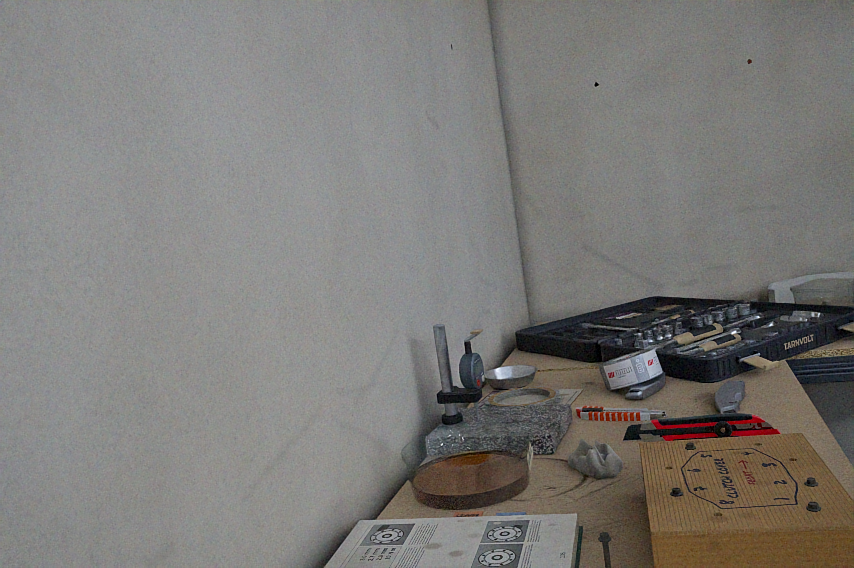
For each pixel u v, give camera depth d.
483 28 2.098
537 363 1.747
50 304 0.549
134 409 0.621
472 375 1.222
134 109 0.660
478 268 1.764
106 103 0.627
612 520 0.897
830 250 2.029
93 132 0.609
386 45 1.309
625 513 0.911
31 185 0.544
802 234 2.043
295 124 0.950
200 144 0.749
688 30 2.049
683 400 1.313
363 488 1.030
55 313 0.552
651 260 2.171
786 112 2.009
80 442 0.562
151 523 0.626
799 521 0.693
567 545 0.807
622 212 2.174
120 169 0.635
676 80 2.078
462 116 1.769
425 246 1.401
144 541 0.616
